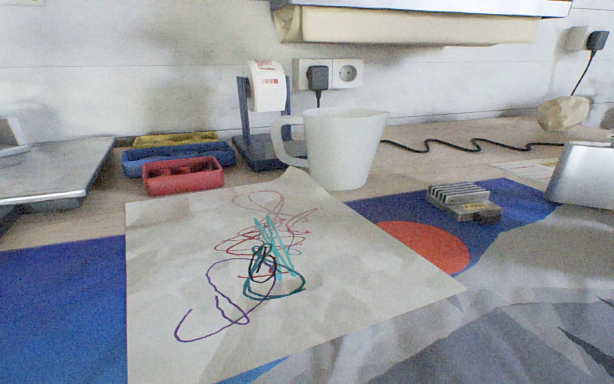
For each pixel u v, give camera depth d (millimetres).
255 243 303
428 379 177
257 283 250
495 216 332
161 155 532
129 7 536
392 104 787
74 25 523
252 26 610
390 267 269
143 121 620
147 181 392
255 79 491
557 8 583
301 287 246
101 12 527
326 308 226
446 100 835
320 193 413
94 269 268
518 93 906
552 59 892
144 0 539
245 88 511
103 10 527
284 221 343
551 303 231
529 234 319
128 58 567
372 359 189
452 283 250
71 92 562
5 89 531
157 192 402
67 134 588
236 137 614
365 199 396
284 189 427
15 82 531
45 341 201
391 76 752
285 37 540
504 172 488
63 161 443
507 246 299
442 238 312
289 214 358
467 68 813
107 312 223
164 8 553
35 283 252
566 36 872
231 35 605
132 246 299
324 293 240
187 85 618
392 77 754
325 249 294
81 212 366
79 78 557
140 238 312
